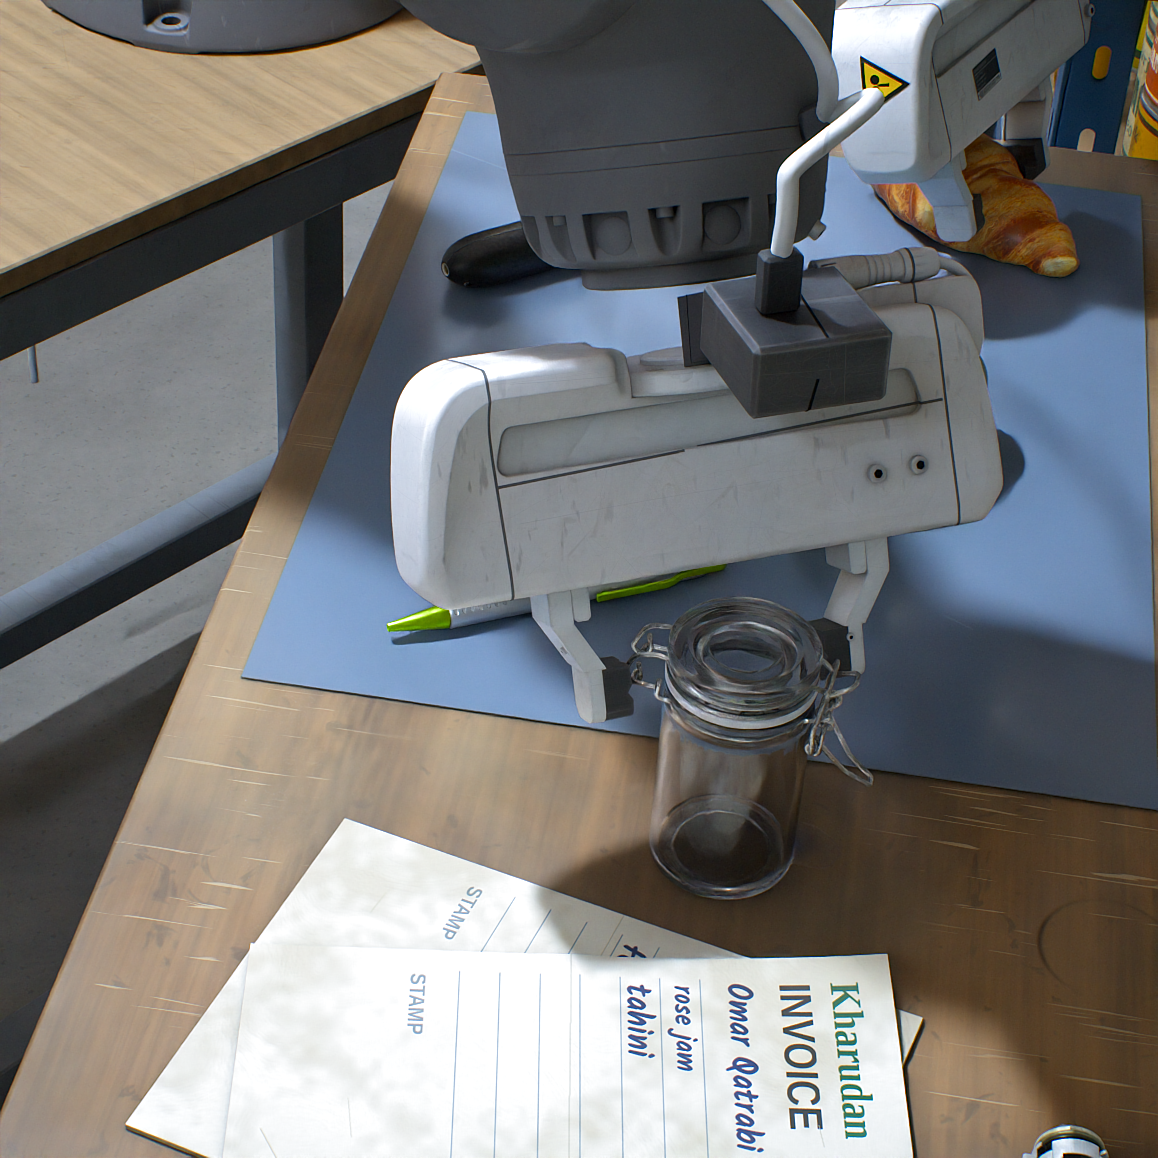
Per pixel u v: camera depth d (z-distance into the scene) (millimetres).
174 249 1339
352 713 929
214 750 910
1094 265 1192
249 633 960
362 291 1145
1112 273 1188
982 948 854
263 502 1023
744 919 859
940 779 917
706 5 745
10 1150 770
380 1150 771
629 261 777
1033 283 1177
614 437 802
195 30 1428
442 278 1155
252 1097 785
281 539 1005
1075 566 1015
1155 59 1683
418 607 975
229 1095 787
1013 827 900
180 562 2007
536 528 796
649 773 912
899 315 823
